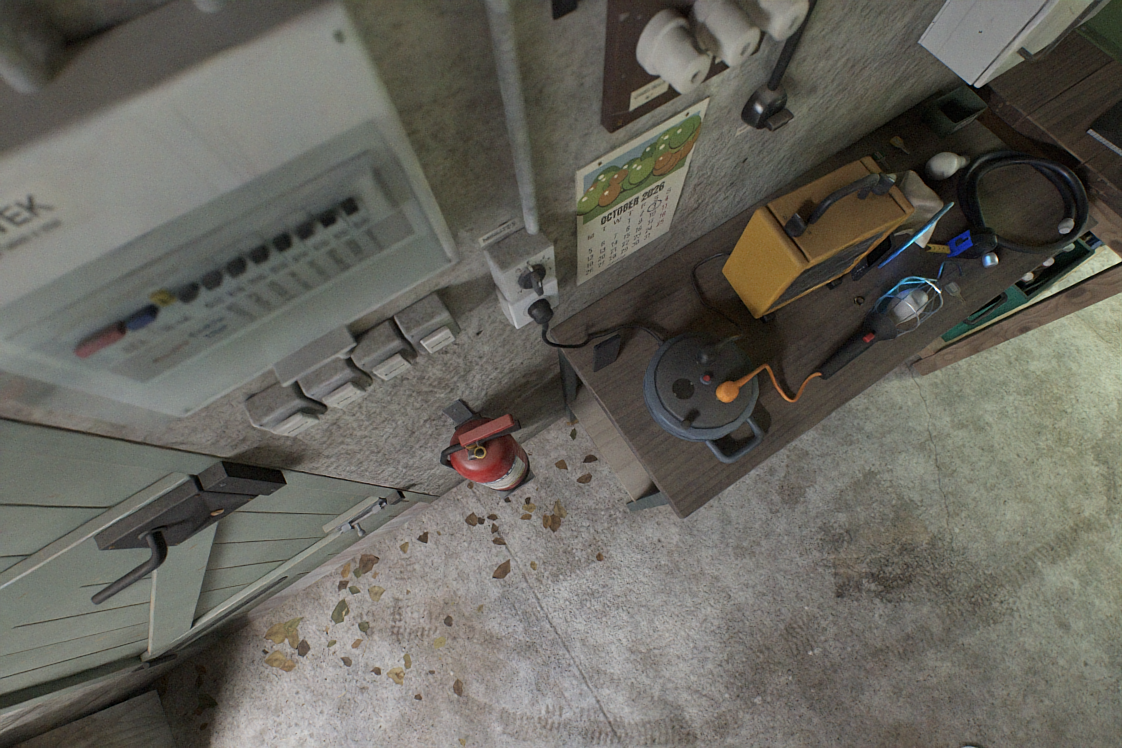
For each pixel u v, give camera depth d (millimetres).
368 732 1500
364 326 599
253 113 268
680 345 866
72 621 877
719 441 887
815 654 1531
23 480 516
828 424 1745
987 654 1519
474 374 937
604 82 479
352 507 1277
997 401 1754
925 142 1070
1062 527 1623
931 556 1607
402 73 360
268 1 251
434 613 1594
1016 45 723
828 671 1516
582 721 1494
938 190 1033
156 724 1485
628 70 462
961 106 1086
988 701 1482
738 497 1678
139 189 267
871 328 892
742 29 427
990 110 1156
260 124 275
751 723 1481
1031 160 1021
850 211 764
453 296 659
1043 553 1600
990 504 1650
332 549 1447
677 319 961
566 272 796
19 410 414
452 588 1616
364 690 1534
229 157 281
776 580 1597
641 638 1557
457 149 450
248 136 277
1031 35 719
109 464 574
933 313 951
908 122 1087
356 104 298
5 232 248
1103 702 1473
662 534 1649
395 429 939
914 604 1566
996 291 961
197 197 289
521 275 621
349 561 1649
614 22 414
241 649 1578
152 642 1195
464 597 1606
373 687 1536
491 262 602
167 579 916
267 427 591
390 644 1571
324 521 1244
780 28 448
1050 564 1590
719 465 875
